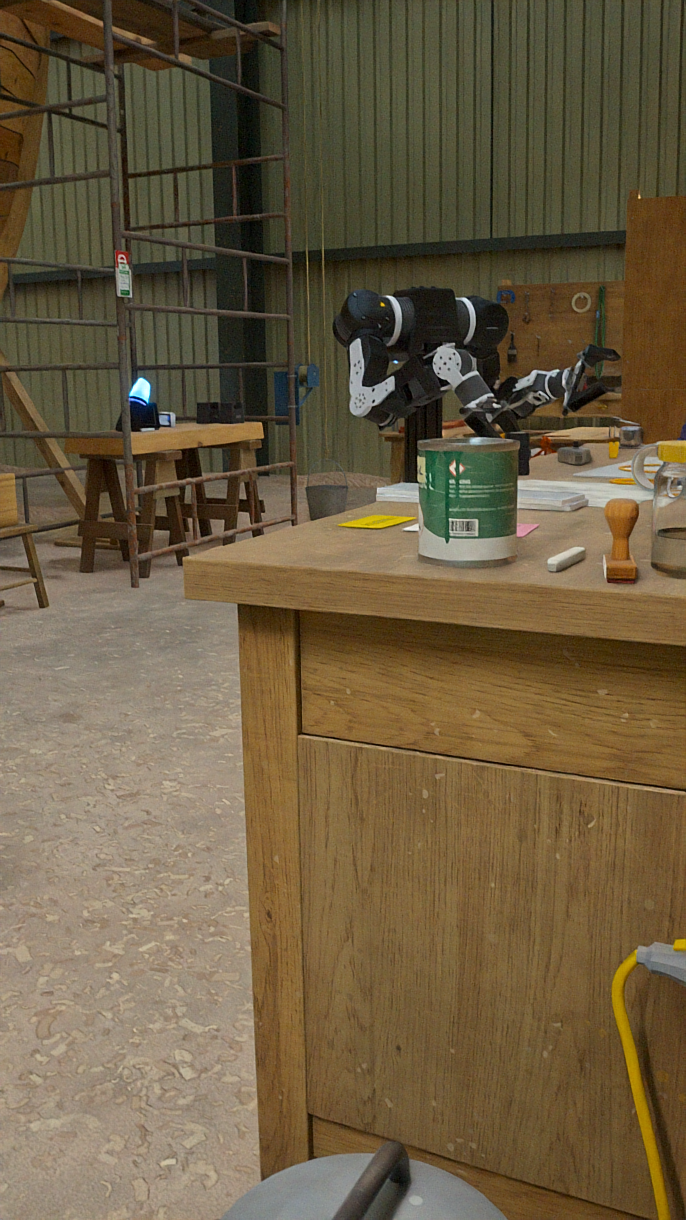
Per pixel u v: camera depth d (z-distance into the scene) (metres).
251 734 1.163
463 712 1.058
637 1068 0.967
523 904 1.059
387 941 1.141
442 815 1.080
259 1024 1.243
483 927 1.085
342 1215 0.718
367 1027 1.176
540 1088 1.093
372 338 2.144
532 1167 1.117
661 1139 1.043
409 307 2.208
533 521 1.328
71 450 5.638
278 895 1.192
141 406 5.815
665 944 0.942
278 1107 1.257
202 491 6.751
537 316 9.318
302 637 1.124
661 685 0.964
